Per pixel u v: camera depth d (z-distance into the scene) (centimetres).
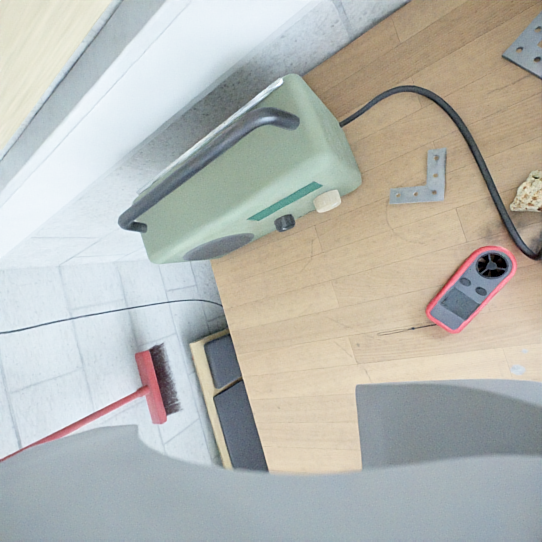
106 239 87.5
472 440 5.6
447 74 32.7
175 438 117.8
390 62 35.5
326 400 43.8
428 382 7.0
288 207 34.3
